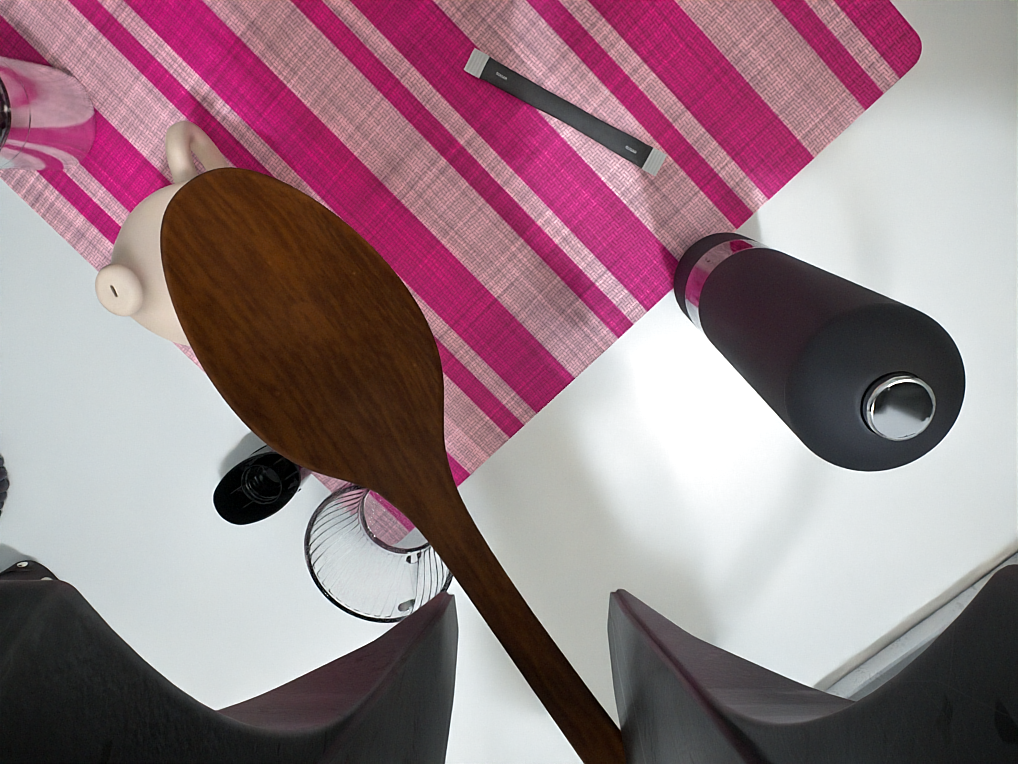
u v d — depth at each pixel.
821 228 0.387
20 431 0.457
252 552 0.464
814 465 0.419
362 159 0.396
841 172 0.379
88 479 0.461
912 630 0.436
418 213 0.401
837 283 0.226
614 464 0.429
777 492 0.425
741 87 0.372
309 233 0.133
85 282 0.428
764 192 0.383
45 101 0.362
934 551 0.426
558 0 0.368
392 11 0.376
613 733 0.125
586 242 0.397
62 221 0.419
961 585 0.430
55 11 0.390
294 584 0.467
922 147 0.372
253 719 0.065
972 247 0.382
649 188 0.388
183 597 0.477
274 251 0.135
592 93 0.378
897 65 0.363
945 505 0.419
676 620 0.451
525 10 0.371
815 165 0.379
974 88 0.363
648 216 0.391
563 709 0.125
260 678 0.488
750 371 0.243
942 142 0.371
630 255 0.397
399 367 0.140
